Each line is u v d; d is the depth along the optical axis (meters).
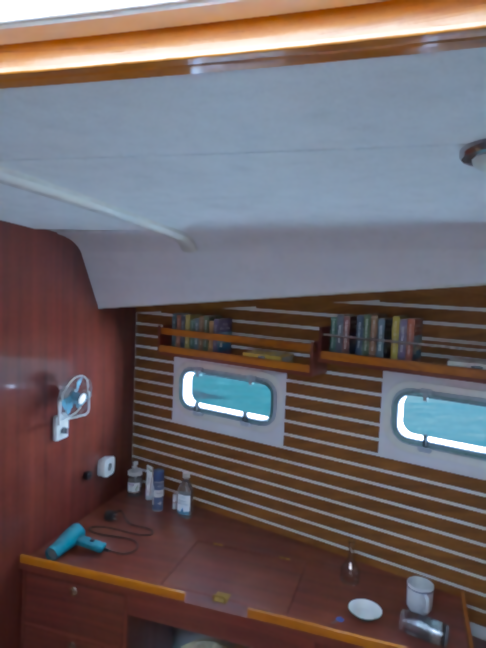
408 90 0.545
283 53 0.397
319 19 0.393
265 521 2.332
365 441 2.060
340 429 2.115
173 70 0.439
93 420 2.401
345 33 0.389
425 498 1.945
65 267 2.137
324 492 2.165
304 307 2.179
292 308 2.210
